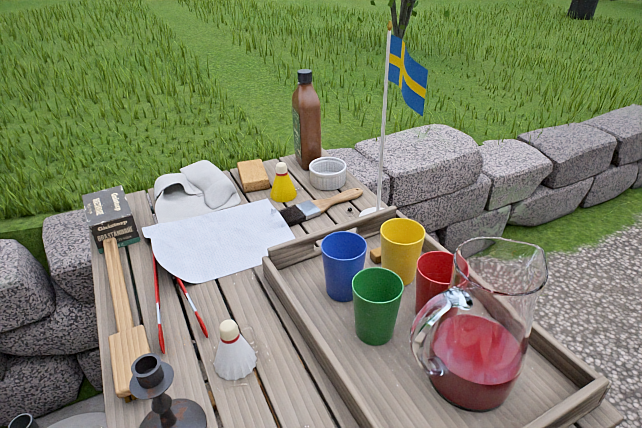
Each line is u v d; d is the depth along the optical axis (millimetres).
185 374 642
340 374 583
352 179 1090
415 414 573
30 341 1215
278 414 588
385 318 623
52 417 1362
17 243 1266
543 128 2133
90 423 1273
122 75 2365
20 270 1146
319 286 771
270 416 586
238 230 925
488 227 1908
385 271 657
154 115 2005
